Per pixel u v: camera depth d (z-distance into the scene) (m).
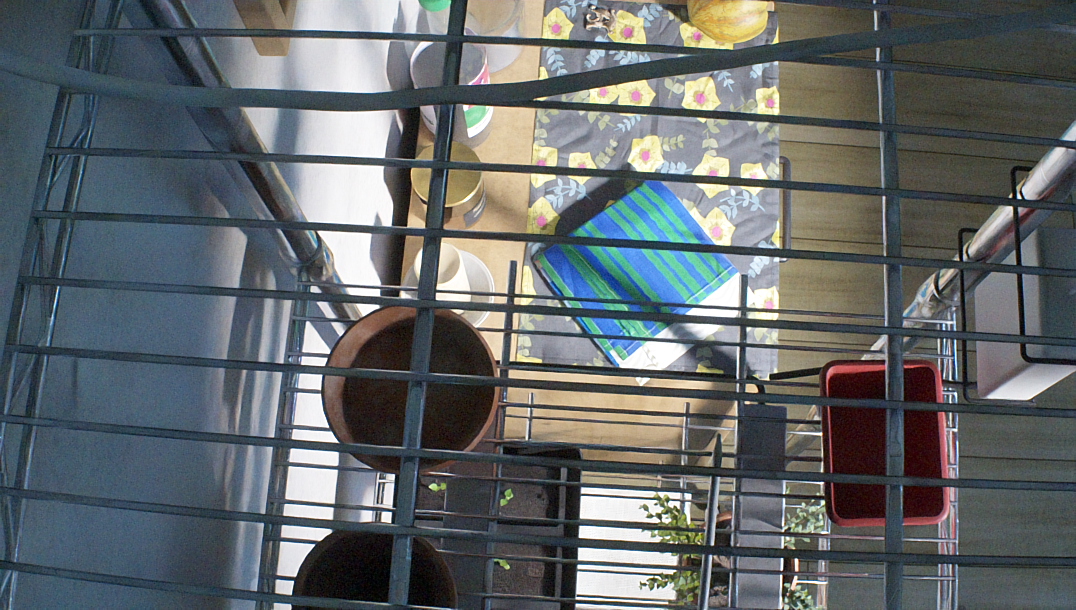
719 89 1.339
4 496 0.372
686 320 0.368
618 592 1.405
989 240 0.656
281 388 0.748
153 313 0.602
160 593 0.628
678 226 1.265
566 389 0.363
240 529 0.784
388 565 0.699
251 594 0.346
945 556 0.346
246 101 0.366
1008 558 0.345
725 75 1.344
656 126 1.327
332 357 0.726
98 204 0.521
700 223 1.292
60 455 0.494
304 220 0.728
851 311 2.052
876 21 0.403
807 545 1.937
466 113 1.229
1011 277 0.627
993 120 2.155
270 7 0.706
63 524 0.499
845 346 2.034
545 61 1.353
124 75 0.538
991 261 0.674
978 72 0.392
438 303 0.371
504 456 0.357
